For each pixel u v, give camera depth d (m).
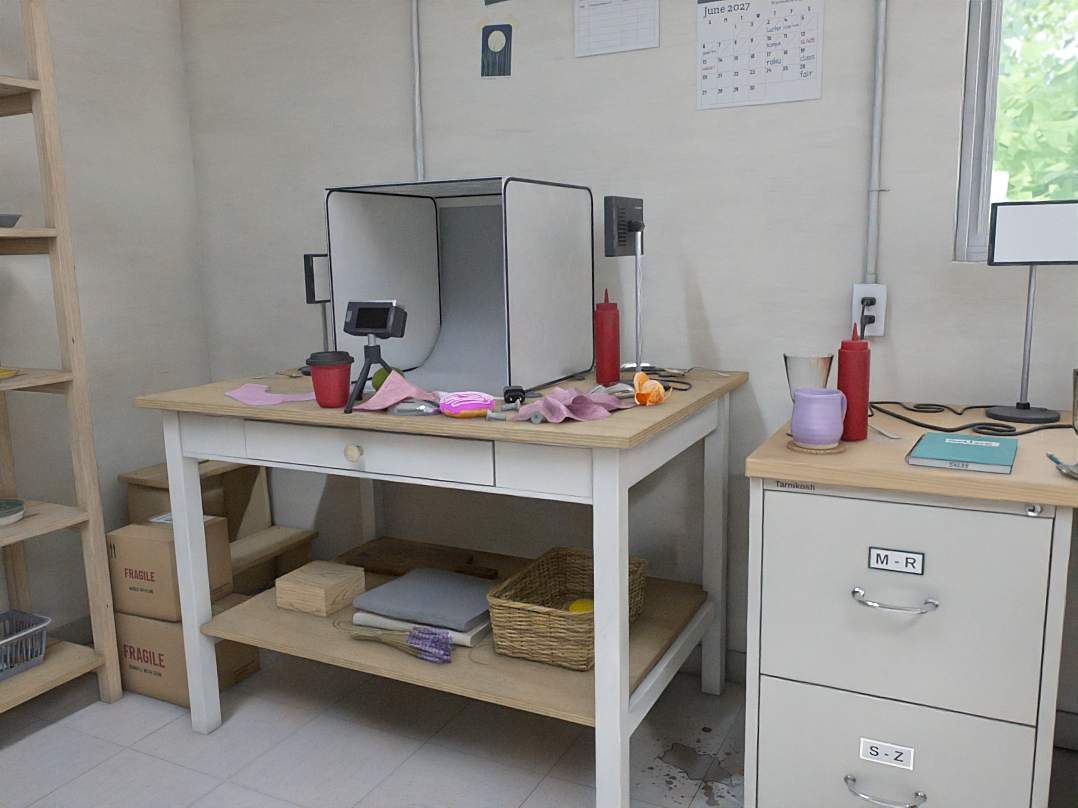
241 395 1.909
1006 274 1.841
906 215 1.908
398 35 2.398
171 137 2.731
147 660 2.228
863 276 1.967
